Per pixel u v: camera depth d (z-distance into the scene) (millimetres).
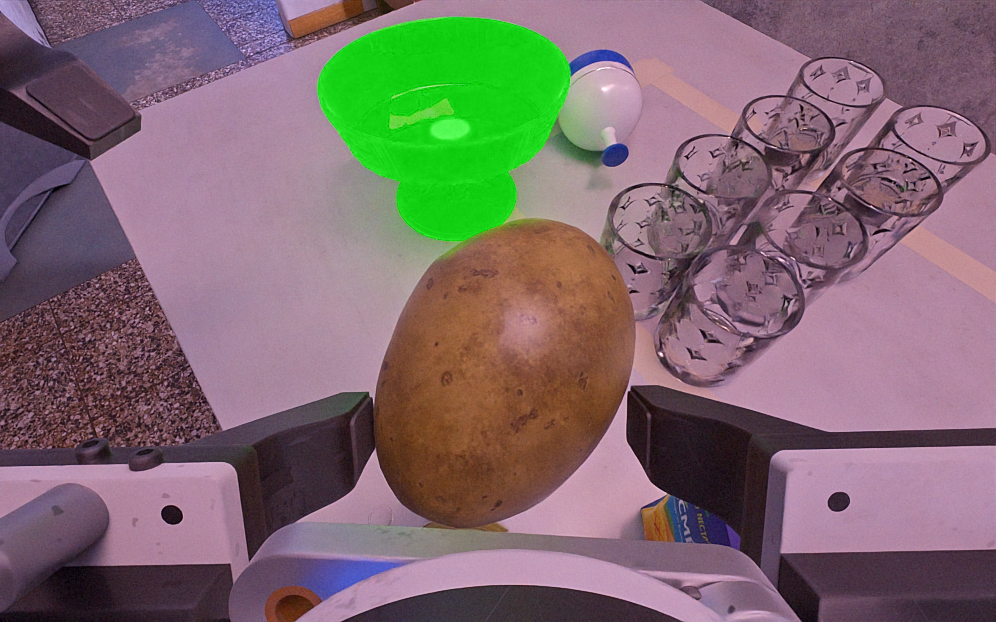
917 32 550
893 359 422
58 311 1329
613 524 355
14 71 129
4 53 135
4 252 1388
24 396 1202
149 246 491
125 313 1325
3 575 51
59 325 1306
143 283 1376
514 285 114
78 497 61
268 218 509
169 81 1860
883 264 474
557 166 547
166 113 599
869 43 591
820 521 63
